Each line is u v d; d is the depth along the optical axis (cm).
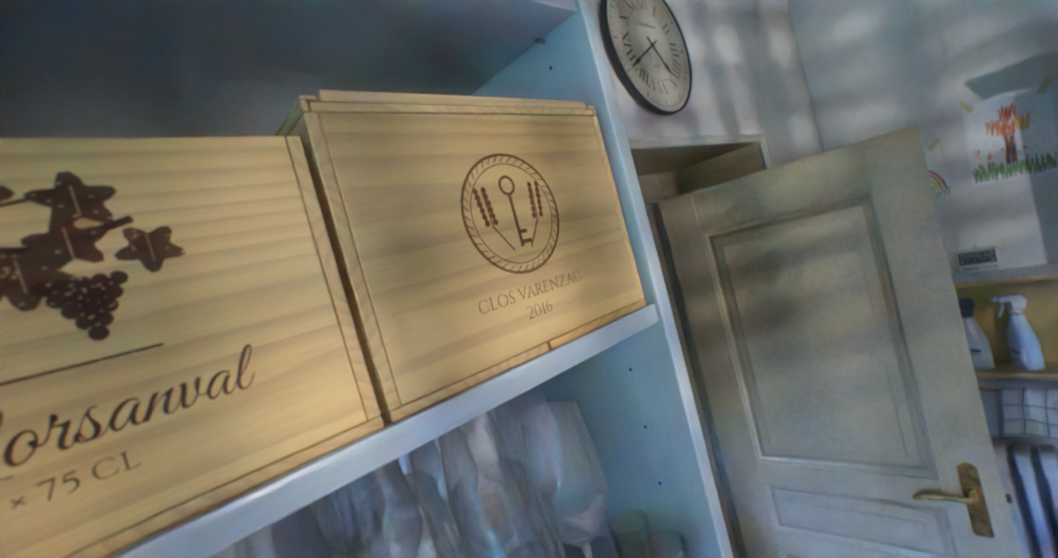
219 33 32.9
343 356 25.8
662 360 45.6
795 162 137.3
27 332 18.3
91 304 19.5
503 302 33.5
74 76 33.8
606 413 52.8
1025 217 165.6
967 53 166.6
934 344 125.3
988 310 177.0
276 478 22.7
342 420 25.3
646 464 50.2
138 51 32.7
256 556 50.2
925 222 121.2
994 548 127.0
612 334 40.0
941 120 175.0
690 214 161.1
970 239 176.8
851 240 132.6
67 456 18.5
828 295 139.2
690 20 136.9
